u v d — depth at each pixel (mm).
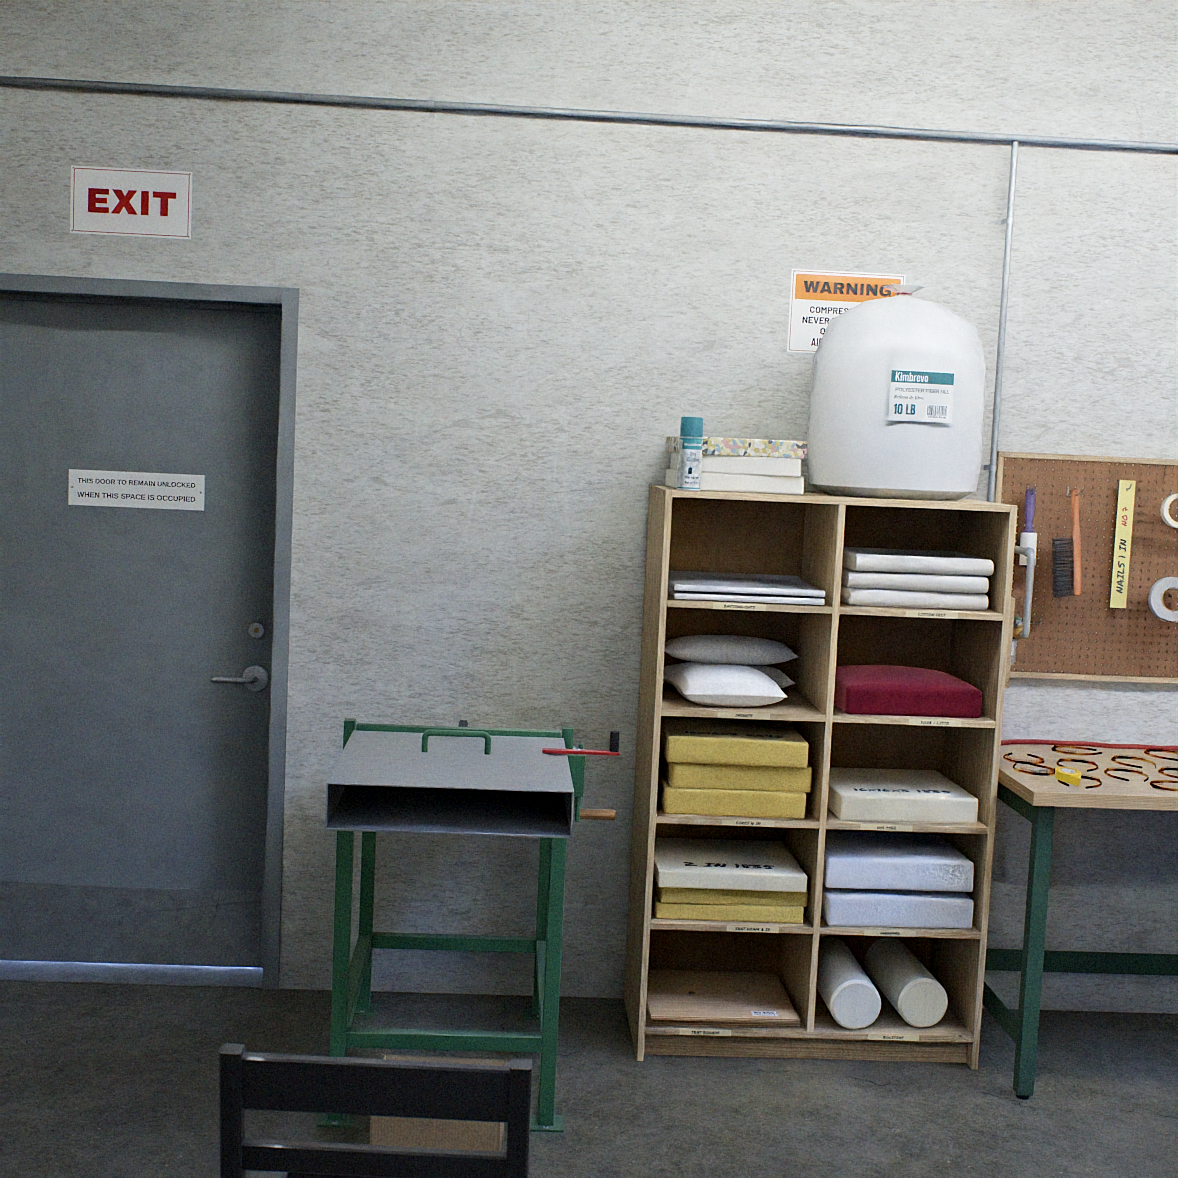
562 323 4929
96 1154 3876
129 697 5121
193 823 5169
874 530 5019
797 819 4604
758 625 5029
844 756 5081
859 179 4933
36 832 5147
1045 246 4981
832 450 4608
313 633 4980
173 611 5103
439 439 4943
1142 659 5094
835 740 5075
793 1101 4385
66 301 4966
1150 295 5011
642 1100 4345
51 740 5122
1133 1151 4167
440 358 4921
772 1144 4108
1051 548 5046
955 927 4660
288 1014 4859
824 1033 4644
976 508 4523
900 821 4625
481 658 5013
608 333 4939
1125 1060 4802
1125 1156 4134
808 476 4752
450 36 4833
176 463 5060
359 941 4827
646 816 4637
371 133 4848
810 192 4930
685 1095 4392
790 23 4879
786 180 4923
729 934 5117
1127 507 5017
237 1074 2345
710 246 4930
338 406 4919
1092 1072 4695
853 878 4632
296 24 4807
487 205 4885
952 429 4567
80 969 5155
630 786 5074
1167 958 5174
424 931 5085
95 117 4803
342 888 4058
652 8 4855
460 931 5091
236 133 4828
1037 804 4348
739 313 4953
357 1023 4812
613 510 4990
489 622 5004
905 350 4517
